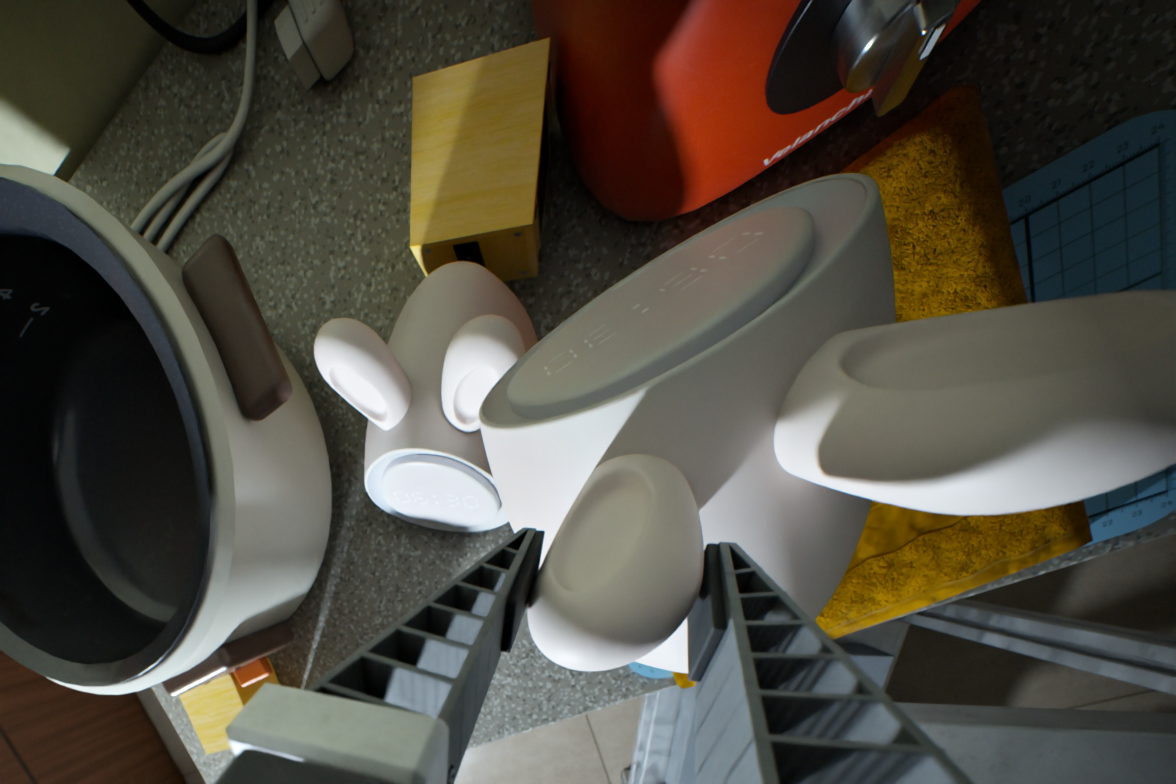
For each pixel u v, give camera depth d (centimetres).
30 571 36.9
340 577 41.5
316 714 6.5
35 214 22.1
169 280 22.3
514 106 23.4
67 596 38.4
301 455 31.0
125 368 34.6
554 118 27.3
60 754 140.1
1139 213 22.4
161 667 30.1
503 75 23.1
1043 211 23.2
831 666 7.1
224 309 23.0
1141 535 26.3
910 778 5.9
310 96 30.3
